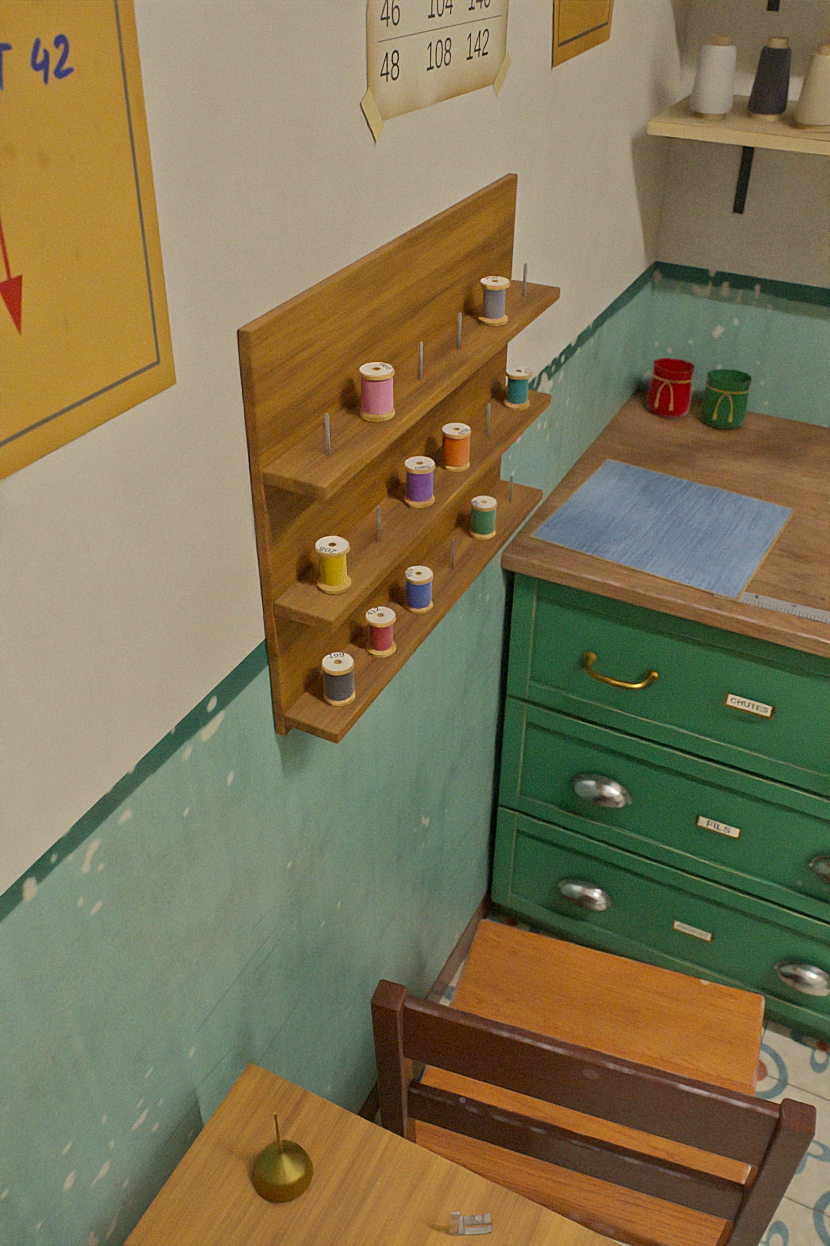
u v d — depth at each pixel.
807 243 1.780
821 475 1.778
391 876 1.542
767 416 1.956
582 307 1.609
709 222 1.834
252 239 0.824
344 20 0.851
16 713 0.732
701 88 1.532
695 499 1.707
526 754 1.816
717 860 1.746
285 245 0.866
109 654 0.808
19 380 0.649
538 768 1.820
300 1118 1.011
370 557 1.045
